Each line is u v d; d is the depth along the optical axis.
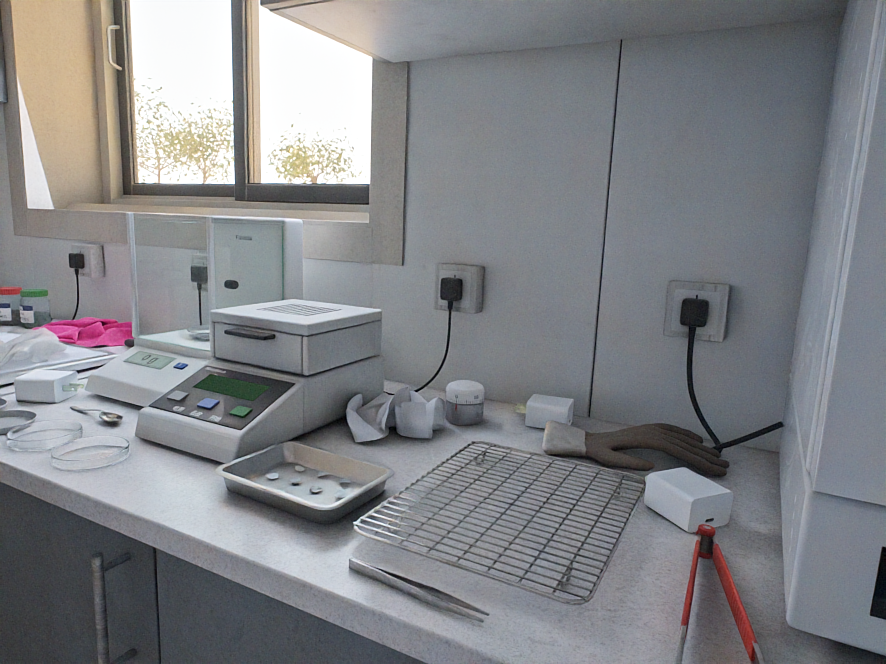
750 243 0.882
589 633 0.478
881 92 0.387
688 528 0.641
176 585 0.686
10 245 1.807
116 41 1.848
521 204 1.038
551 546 0.573
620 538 0.597
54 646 0.837
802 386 0.600
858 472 0.422
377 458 0.813
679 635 0.480
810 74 0.820
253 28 1.596
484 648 0.457
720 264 0.905
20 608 0.868
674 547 0.614
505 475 0.774
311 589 0.528
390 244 1.165
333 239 1.228
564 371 1.043
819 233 0.643
